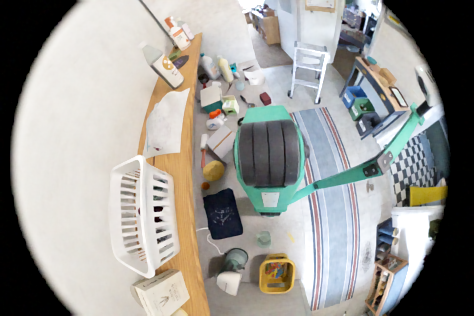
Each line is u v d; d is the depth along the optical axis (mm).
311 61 1686
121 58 323
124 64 346
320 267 981
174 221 281
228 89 921
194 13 501
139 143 439
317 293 844
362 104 1076
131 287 178
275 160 109
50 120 101
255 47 2327
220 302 368
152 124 378
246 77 894
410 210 413
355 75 1380
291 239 531
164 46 620
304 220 1248
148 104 511
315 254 1067
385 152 120
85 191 208
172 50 679
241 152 118
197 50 527
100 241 204
